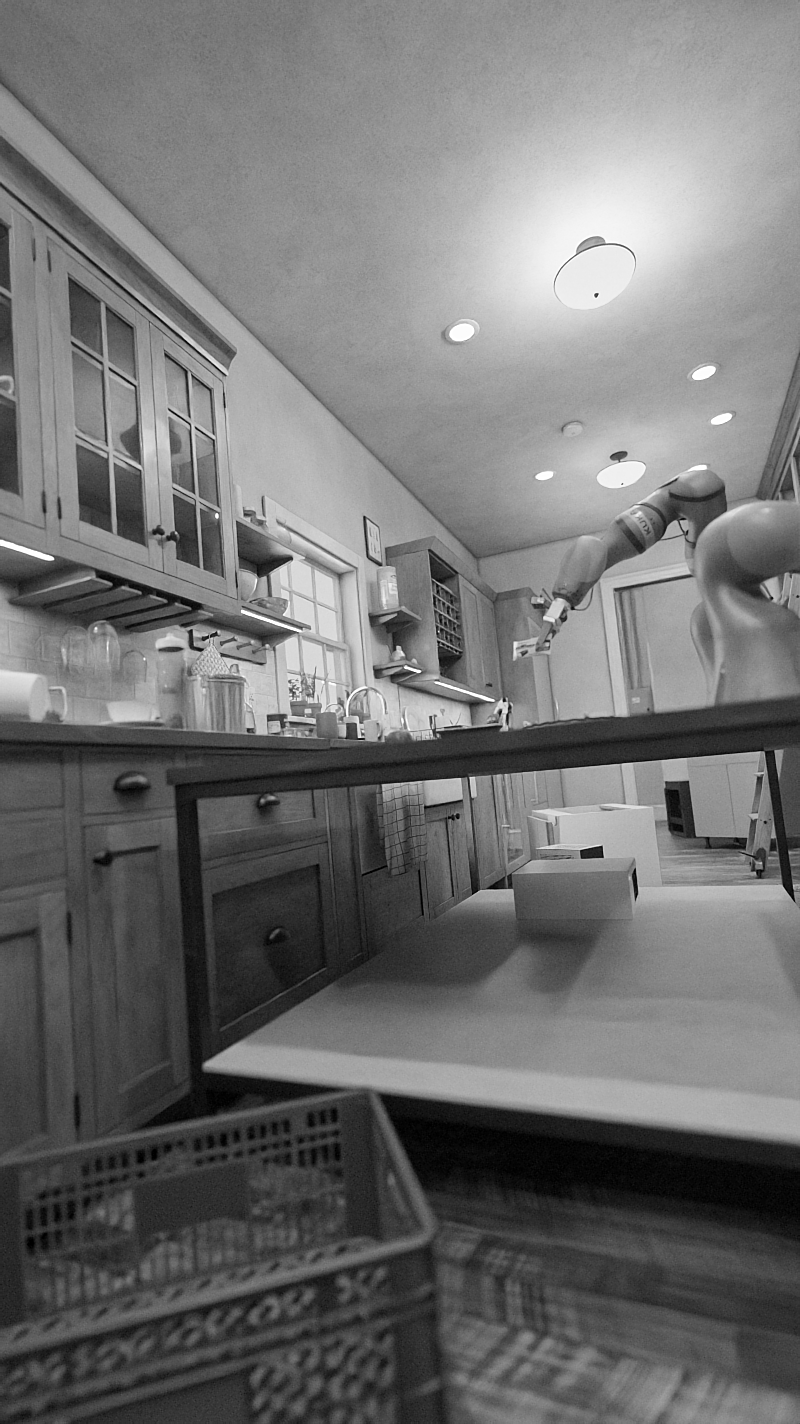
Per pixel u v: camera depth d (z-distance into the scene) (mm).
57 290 1717
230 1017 1598
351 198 2534
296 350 3376
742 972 1542
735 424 4525
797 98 2298
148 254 2581
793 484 5067
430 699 4973
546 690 6180
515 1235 1054
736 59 2151
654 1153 1242
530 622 5846
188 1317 664
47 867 1182
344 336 3303
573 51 2084
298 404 3591
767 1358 802
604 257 2719
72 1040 1188
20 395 1577
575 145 2399
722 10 2006
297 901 1925
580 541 1956
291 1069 1221
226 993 1595
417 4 1922
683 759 7076
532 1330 872
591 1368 809
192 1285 990
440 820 3125
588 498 5550
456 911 2550
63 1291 1018
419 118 2252
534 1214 1100
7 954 1103
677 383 3971
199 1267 1044
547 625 1963
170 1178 1008
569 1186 1166
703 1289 914
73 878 1229
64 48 1955
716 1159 1207
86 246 1811
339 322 3201
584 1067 1124
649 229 2806
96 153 2275
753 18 2036
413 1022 1406
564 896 2257
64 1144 1150
